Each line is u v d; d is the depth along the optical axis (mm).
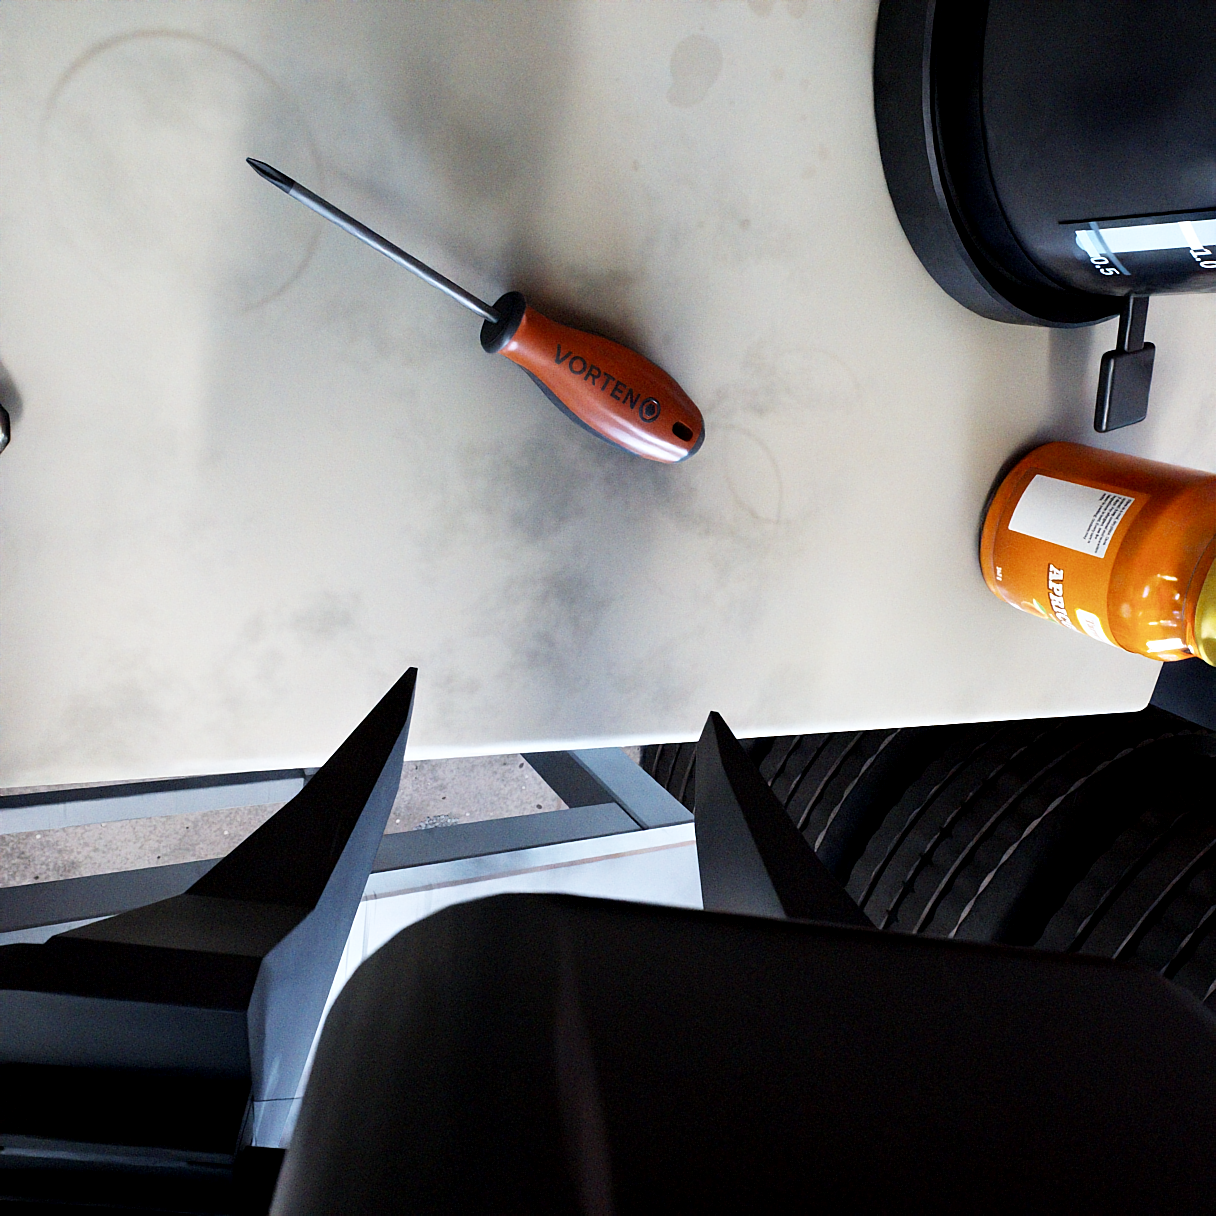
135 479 244
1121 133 263
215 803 1005
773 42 288
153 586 254
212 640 266
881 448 361
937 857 1052
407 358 266
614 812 458
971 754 1115
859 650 391
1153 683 507
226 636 267
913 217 322
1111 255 296
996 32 279
